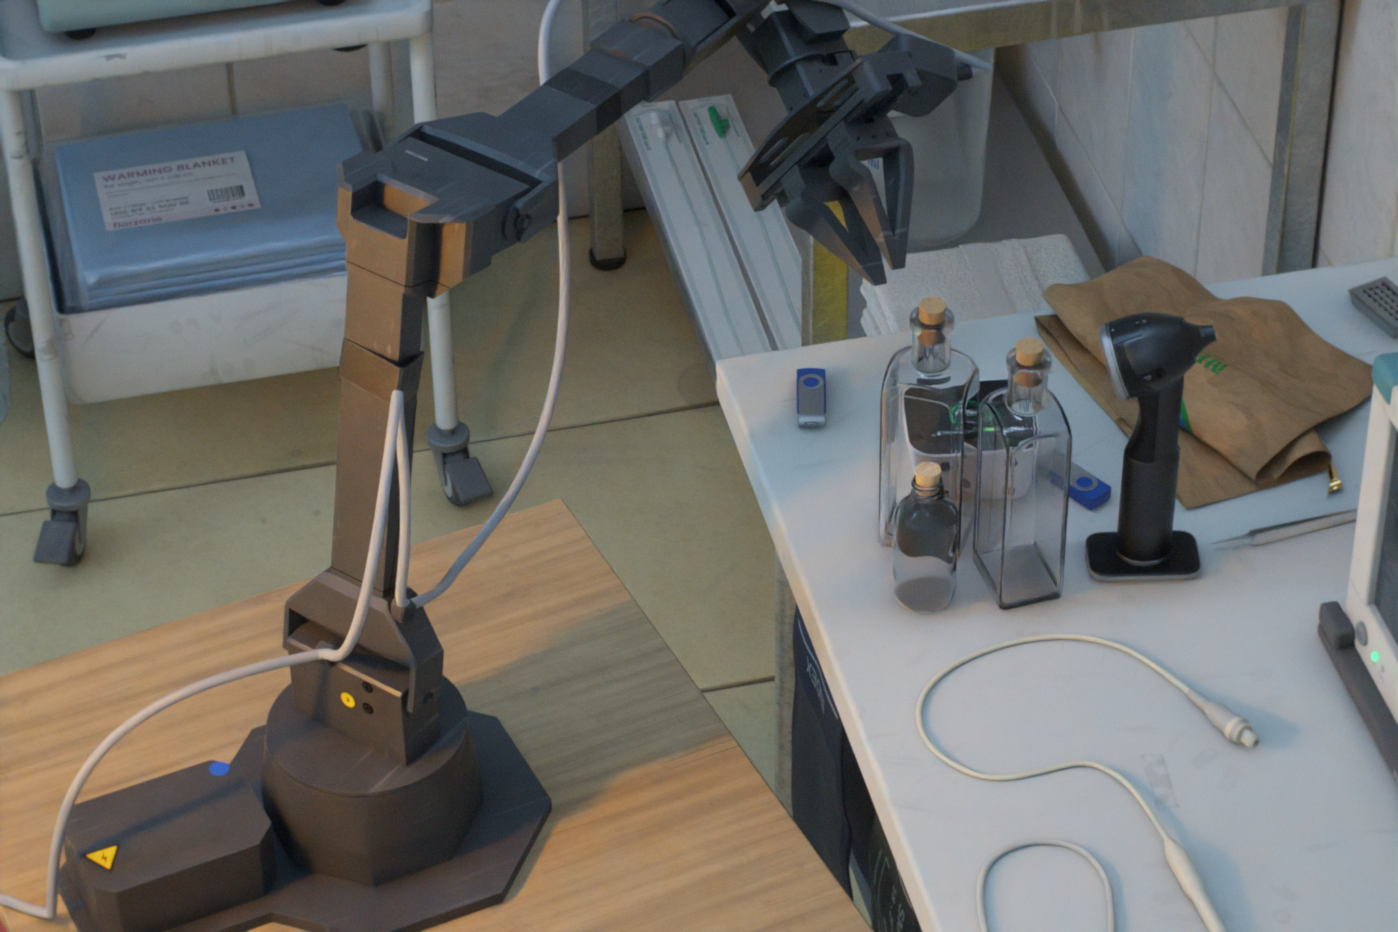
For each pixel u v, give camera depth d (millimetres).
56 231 3943
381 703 2316
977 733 2303
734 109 3945
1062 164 3894
